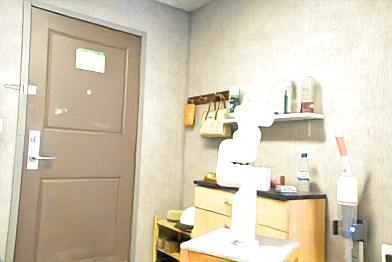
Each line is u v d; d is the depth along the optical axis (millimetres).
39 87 2366
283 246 1374
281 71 2196
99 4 2620
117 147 2683
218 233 1528
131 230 2739
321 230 1847
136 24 2795
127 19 2750
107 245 2627
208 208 2192
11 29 2279
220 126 2498
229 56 2624
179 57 3034
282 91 2178
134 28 2784
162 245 2718
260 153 2294
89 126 2557
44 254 2373
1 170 2230
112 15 2678
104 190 2617
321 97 1949
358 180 1751
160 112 2912
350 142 1796
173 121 2987
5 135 2245
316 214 1826
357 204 1749
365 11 1790
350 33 1842
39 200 2361
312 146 1974
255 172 1367
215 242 1373
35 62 2356
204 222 2217
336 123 1865
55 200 2414
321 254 1840
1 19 2250
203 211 2233
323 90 1942
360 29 1801
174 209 2979
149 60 2858
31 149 2329
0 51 2241
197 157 2877
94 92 2584
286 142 2124
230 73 2601
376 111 1703
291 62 2137
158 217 2820
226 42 2666
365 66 1764
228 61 2630
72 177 2482
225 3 2710
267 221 1787
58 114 2433
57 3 2446
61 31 2457
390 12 1694
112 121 2662
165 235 2923
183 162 3042
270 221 1770
